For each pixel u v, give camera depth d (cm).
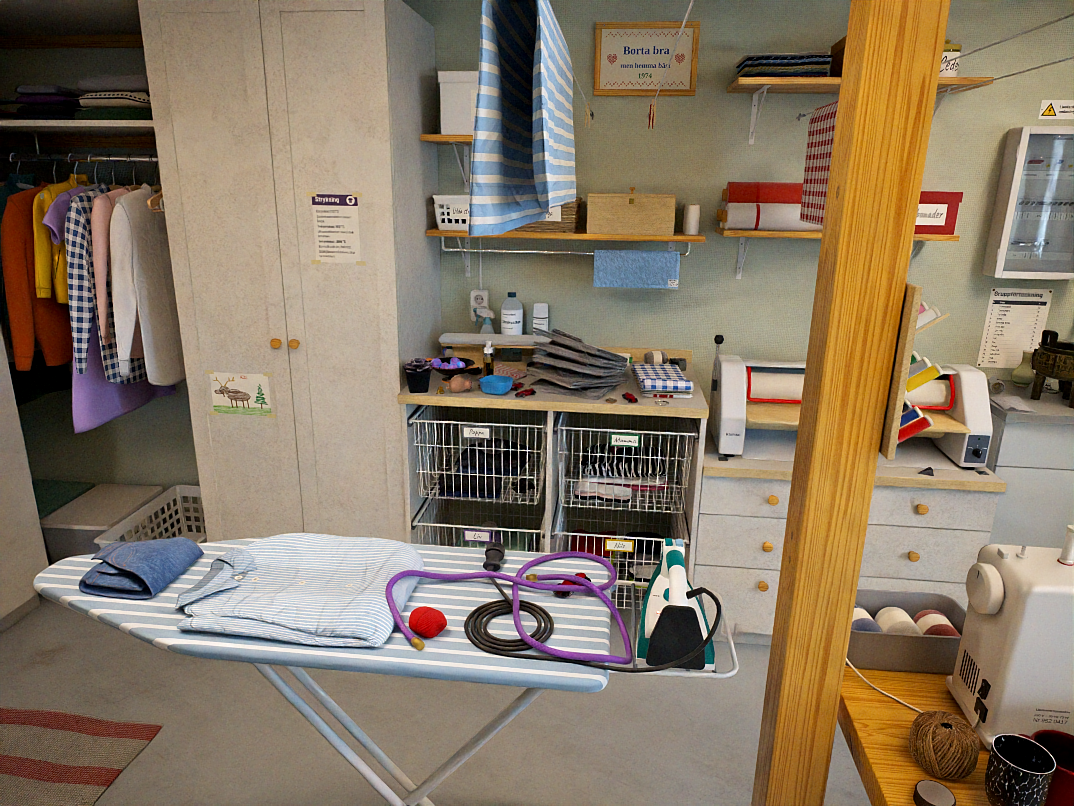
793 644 115.4
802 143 258.9
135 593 125.2
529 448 287.1
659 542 283.6
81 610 122.7
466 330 292.8
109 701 226.5
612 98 262.0
